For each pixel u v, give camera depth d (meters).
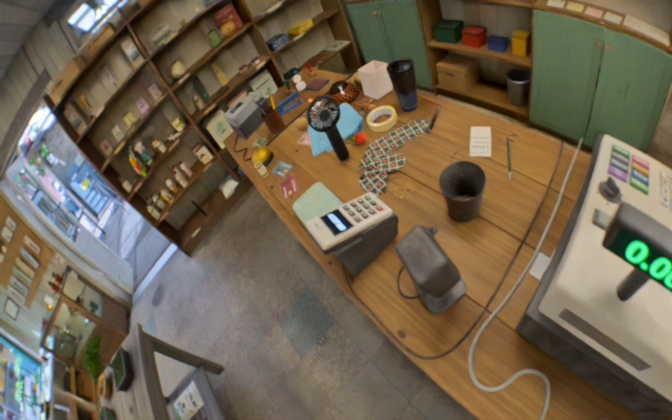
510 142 0.658
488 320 0.434
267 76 2.236
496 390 0.359
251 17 1.887
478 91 2.130
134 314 2.107
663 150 1.248
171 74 1.836
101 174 1.438
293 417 1.208
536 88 1.555
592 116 1.319
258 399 1.315
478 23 1.854
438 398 1.084
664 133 1.306
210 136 2.331
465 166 0.563
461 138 0.724
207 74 2.077
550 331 0.306
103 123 1.511
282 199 0.823
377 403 1.155
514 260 0.486
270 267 1.891
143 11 1.307
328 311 1.549
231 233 2.269
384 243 0.593
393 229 0.590
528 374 0.358
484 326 0.431
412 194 0.668
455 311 0.472
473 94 2.126
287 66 2.613
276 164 0.951
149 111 1.603
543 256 0.463
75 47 1.113
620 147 0.365
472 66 2.078
